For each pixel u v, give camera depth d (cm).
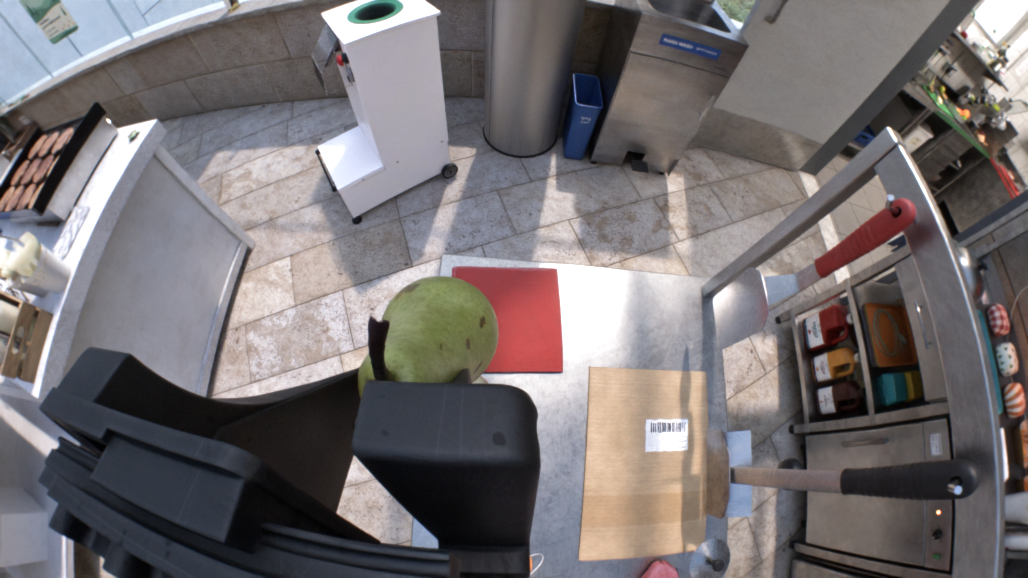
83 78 122.9
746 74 142.9
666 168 178.7
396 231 157.0
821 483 24.2
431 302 16.8
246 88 174.3
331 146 142.4
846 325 115.0
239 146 173.3
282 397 9.0
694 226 171.8
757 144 185.5
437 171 164.4
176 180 94.2
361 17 96.0
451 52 166.3
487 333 18.3
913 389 84.4
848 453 95.6
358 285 145.7
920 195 19.2
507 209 165.7
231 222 129.2
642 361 54.4
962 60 131.5
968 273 59.5
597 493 45.9
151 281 87.6
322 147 142.0
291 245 150.4
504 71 133.1
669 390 52.5
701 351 55.7
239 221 153.3
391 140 130.7
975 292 58.1
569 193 172.3
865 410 124.2
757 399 138.6
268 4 125.9
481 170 173.8
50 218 54.0
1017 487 37.6
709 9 114.5
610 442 48.9
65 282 49.7
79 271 53.8
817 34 109.9
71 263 52.7
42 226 55.5
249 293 139.4
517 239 159.9
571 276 59.2
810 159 190.4
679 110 138.1
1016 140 131.5
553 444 48.7
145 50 125.8
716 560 31.2
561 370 52.6
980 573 7.6
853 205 198.5
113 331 70.8
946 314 16.7
